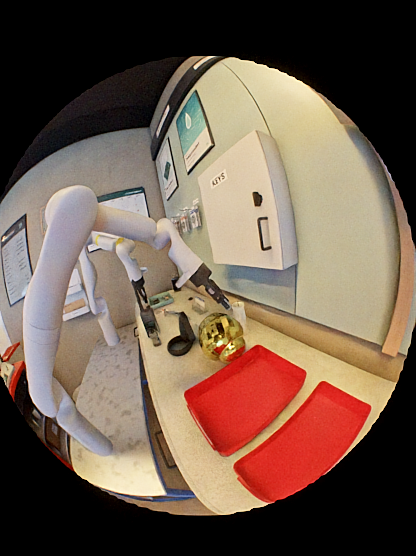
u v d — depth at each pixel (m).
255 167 0.271
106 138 0.825
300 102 0.120
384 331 0.142
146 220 0.362
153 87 0.457
